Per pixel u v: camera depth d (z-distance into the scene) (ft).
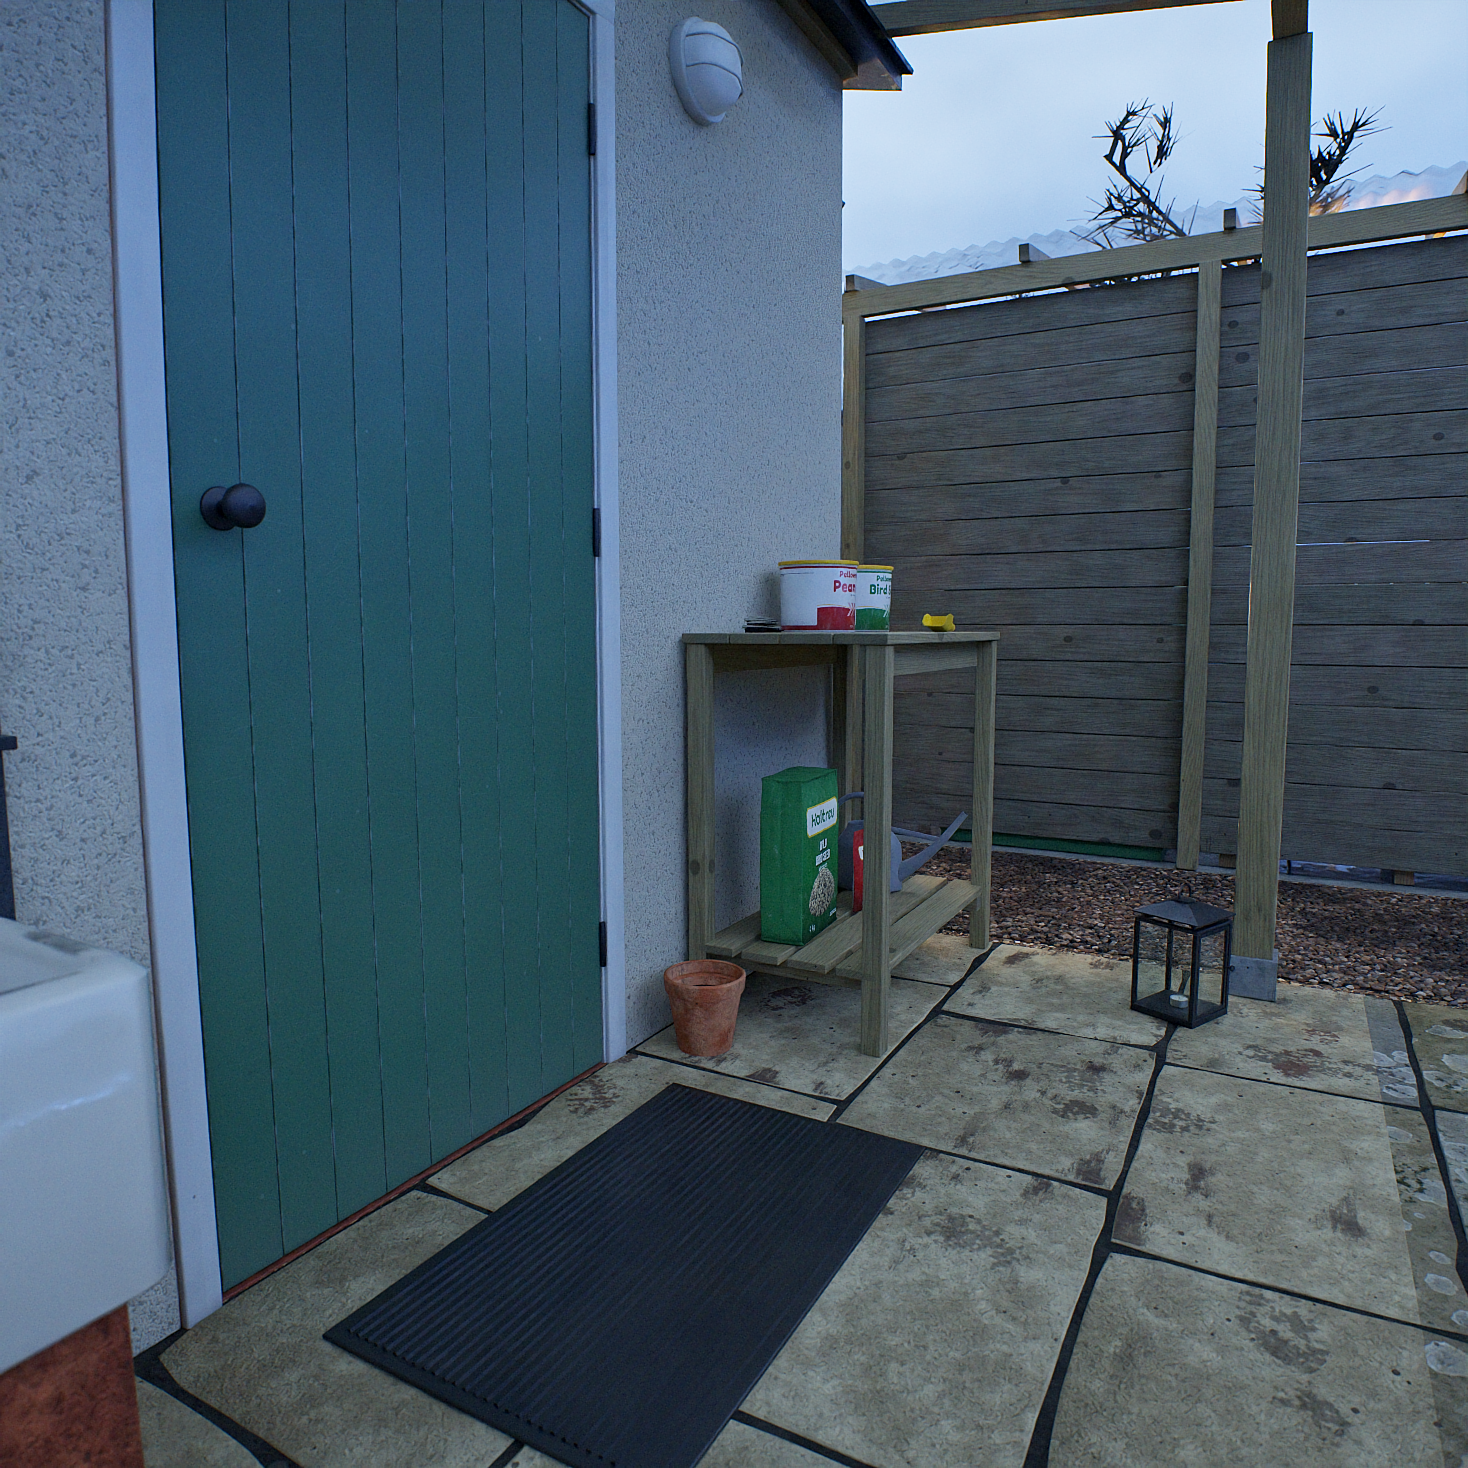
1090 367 11.922
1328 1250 4.477
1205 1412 3.547
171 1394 3.640
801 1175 5.136
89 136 3.473
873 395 13.283
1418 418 10.360
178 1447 3.381
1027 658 12.607
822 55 8.638
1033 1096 6.043
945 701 13.180
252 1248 4.303
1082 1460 3.343
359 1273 4.359
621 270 6.266
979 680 8.632
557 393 5.822
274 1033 4.363
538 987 5.933
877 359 13.210
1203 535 11.280
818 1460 3.362
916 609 13.261
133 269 3.612
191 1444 3.396
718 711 7.603
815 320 8.760
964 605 12.941
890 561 13.378
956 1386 3.693
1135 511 11.901
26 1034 2.024
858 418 13.177
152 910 3.819
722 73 6.666
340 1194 4.714
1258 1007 7.426
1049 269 11.878
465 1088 5.429
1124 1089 6.118
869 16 8.413
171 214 3.774
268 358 4.177
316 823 4.515
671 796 7.082
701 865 7.154
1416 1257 4.408
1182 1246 4.531
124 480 3.660
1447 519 10.318
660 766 6.939
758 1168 5.205
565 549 5.959
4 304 3.275
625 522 6.441
